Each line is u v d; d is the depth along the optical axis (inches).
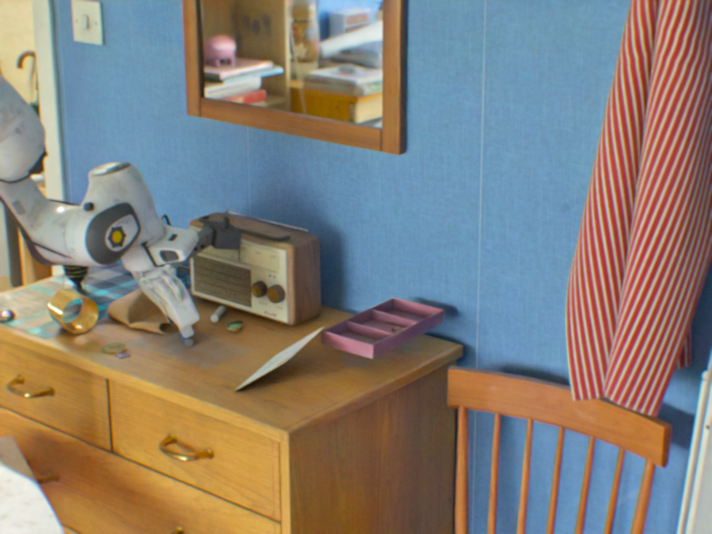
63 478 99.50
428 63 92.42
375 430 90.26
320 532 87.85
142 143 112.50
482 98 90.37
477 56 89.81
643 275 79.76
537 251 90.61
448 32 90.78
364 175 98.38
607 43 83.63
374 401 89.54
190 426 89.01
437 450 96.45
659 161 78.24
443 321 94.88
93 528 98.67
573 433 92.40
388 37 92.92
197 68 105.18
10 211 88.53
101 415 94.76
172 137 110.06
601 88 84.65
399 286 98.88
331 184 100.58
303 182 102.29
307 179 101.96
